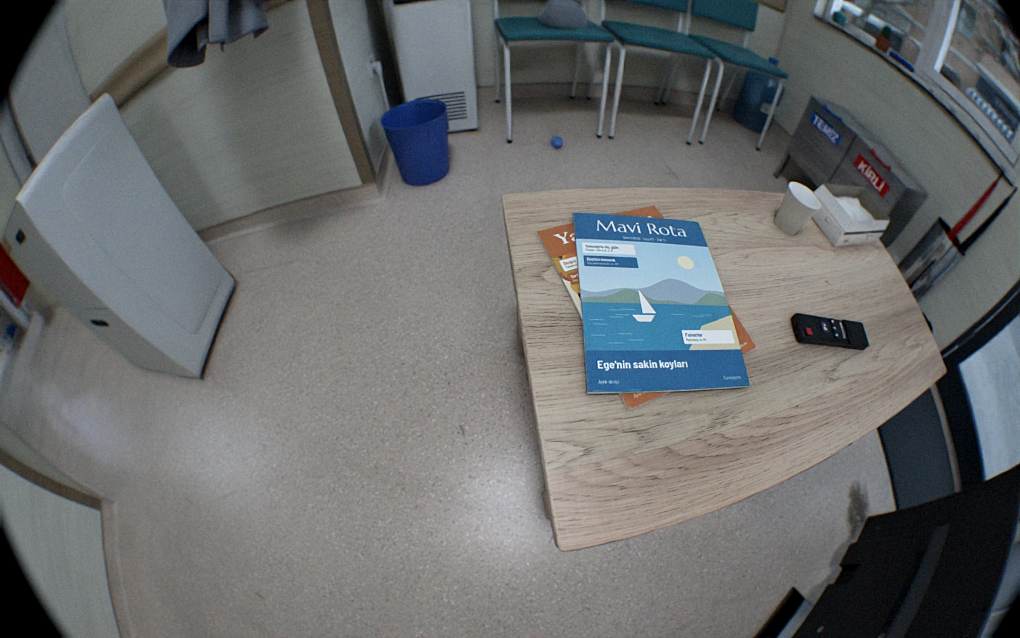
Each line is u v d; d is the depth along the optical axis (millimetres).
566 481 324
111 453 592
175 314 678
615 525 299
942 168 611
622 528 297
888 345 400
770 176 1393
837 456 707
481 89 1603
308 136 913
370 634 507
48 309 858
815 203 471
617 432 351
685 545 634
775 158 1504
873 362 384
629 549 639
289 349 880
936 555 207
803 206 456
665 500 310
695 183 1298
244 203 1045
